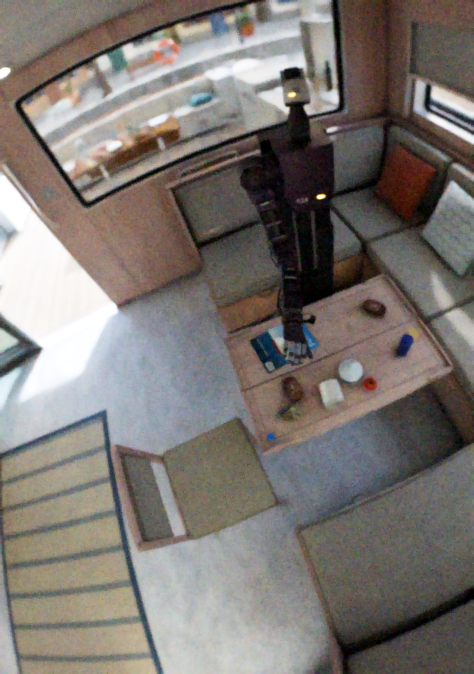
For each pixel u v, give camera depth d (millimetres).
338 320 1436
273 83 2398
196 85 3808
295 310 881
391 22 1177
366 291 1477
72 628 1370
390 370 1252
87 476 1895
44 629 1380
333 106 1818
